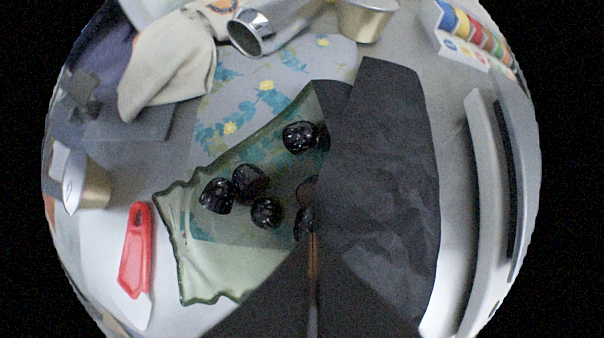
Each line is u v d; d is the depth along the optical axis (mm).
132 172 201
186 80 214
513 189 109
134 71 221
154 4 225
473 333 79
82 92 164
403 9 251
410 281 120
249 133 196
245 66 222
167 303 158
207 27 211
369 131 151
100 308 879
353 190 138
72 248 1047
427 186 140
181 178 193
